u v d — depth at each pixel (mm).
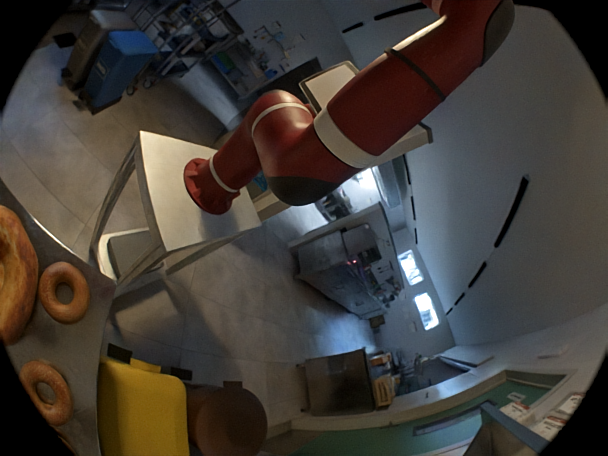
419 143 1250
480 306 2528
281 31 2732
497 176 1329
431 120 2190
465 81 1076
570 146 316
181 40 1242
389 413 1031
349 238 2729
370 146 217
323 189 300
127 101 1038
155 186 371
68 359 84
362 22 1842
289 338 2073
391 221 8085
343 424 1123
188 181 474
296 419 1316
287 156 286
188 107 1946
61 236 458
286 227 3385
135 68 739
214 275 1541
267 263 2393
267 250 2522
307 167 269
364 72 170
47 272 98
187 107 1926
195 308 1214
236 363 1269
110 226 807
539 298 898
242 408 528
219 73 3237
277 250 2765
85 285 163
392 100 163
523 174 922
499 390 574
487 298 2208
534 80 365
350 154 232
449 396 866
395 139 211
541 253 872
